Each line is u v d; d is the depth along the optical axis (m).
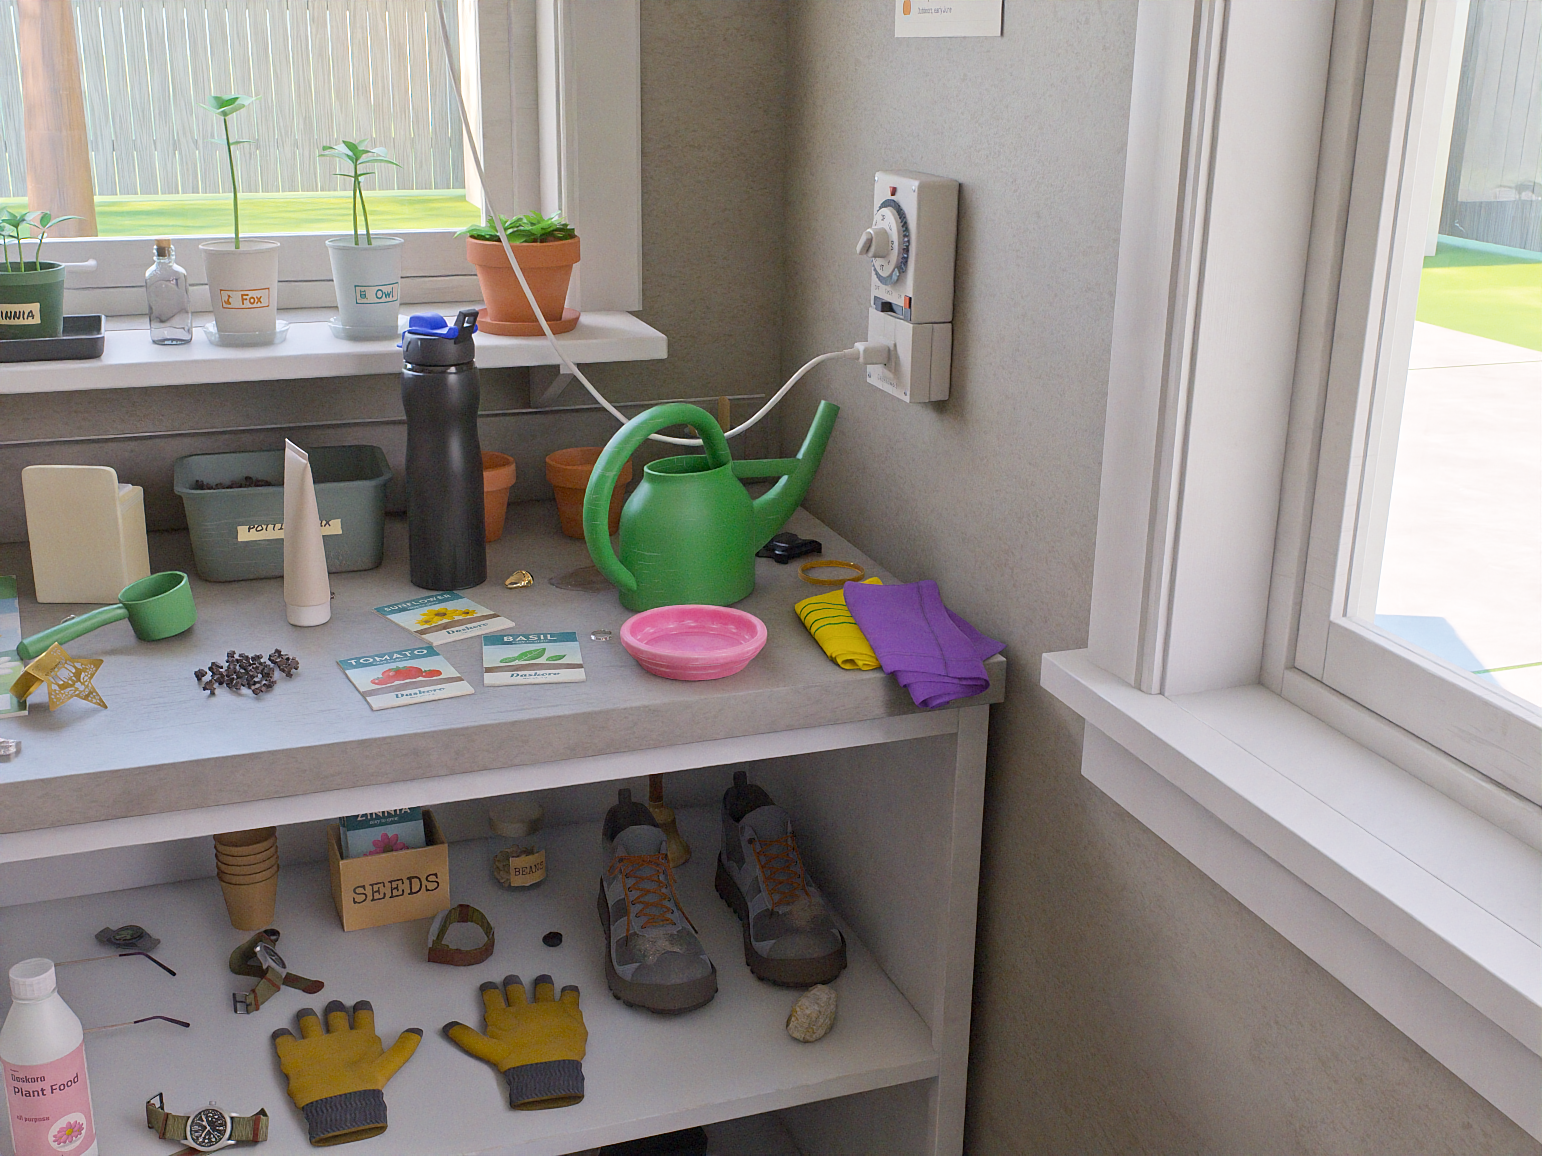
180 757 1.267
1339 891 1.044
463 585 1.636
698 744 1.435
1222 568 1.276
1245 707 1.274
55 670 1.425
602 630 1.530
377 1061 1.579
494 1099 1.554
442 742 1.328
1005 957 1.593
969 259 1.528
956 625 1.524
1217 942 1.257
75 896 1.891
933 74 1.561
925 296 1.548
